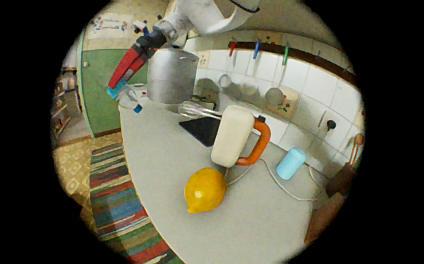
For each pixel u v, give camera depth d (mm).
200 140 359
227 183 216
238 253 76
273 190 208
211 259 68
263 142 216
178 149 298
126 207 548
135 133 310
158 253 304
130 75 210
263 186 220
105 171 744
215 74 614
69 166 454
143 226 468
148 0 603
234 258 68
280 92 347
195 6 109
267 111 446
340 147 190
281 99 351
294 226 103
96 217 299
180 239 94
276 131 431
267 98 392
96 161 776
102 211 384
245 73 477
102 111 1072
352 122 135
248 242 95
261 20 252
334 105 200
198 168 250
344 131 172
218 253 78
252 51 412
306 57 234
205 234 110
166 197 160
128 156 217
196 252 77
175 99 413
